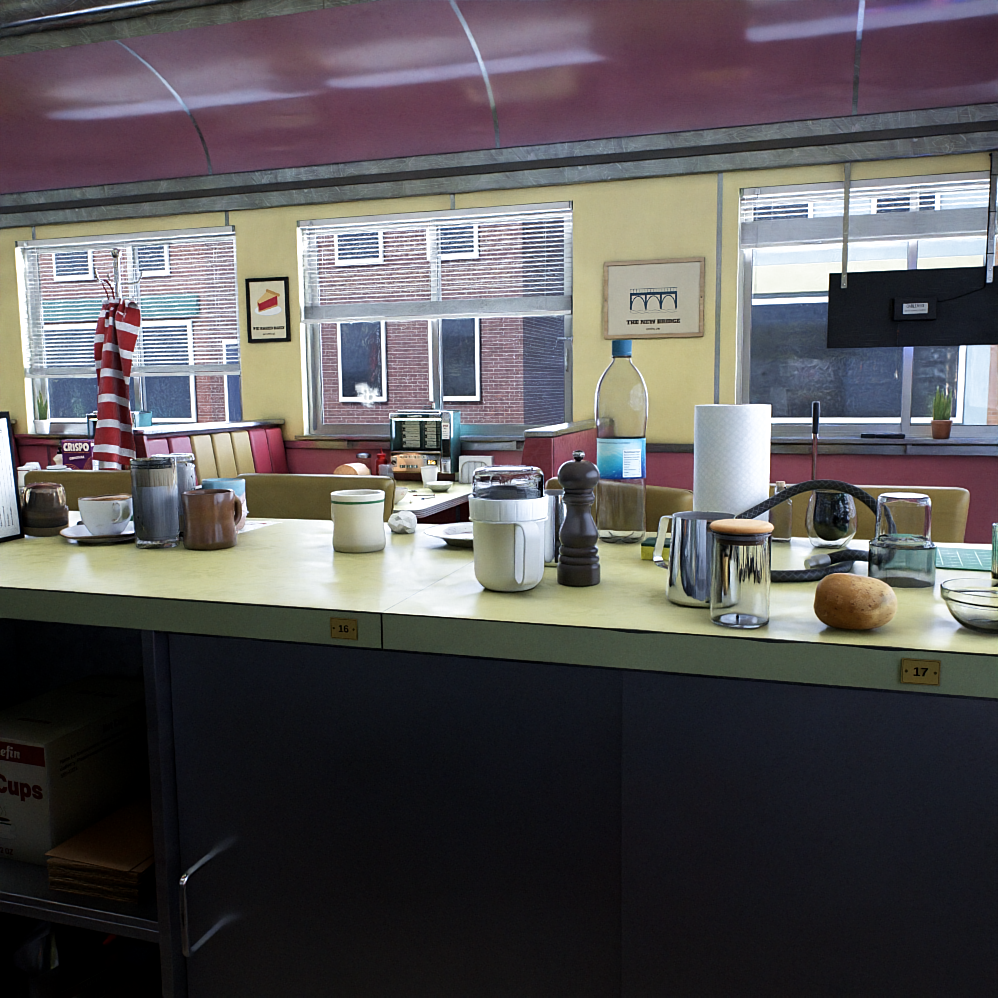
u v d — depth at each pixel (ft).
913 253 12.672
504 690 3.673
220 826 4.166
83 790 4.902
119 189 15.974
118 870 4.413
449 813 3.810
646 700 3.428
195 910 4.263
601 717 3.564
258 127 14.837
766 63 12.396
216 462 13.824
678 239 13.385
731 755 3.356
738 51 12.334
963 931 3.185
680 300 13.454
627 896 3.541
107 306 12.018
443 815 3.819
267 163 15.116
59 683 5.936
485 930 3.823
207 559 4.830
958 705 3.105
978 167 12.138
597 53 12.707
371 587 4.109
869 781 3.221
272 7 11.330
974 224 12.239
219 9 11.541
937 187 12.492
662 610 3.631
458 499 12.723
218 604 3.875
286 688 3.976
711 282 13.316
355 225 15.186
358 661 3.855
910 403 12.904
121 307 11.914
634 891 3.530
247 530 5.796
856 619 3.216
